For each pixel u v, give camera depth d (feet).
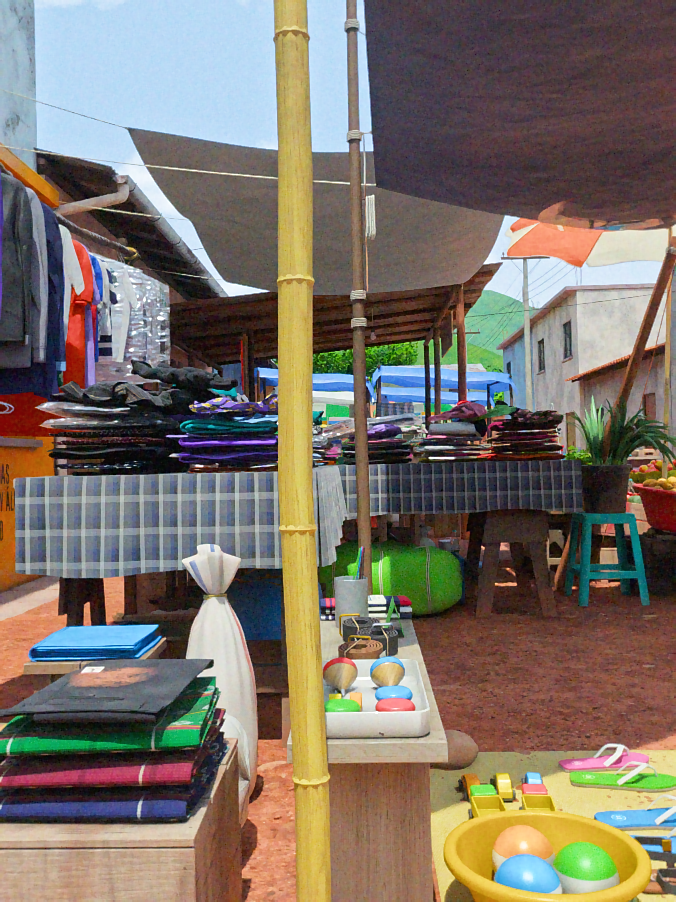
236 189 16.162
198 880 3.716
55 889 3.635
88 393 7.703
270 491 7.329
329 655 5.348
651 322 14.684
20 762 3.968
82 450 7.769
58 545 7.371
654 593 15.097
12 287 8.107
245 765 5.431
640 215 12.729
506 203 12.522
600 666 10.227
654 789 6.371
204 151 15.025
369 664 4.707
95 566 7.305
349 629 5.662
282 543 3.496
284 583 3.493
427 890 4.105
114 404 8.102
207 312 28.161
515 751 7.327
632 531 14.303
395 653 5.310
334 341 37.582
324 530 7.712
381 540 19.585
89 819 3.777
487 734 7.816
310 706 3.445
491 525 13.426
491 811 5.784
